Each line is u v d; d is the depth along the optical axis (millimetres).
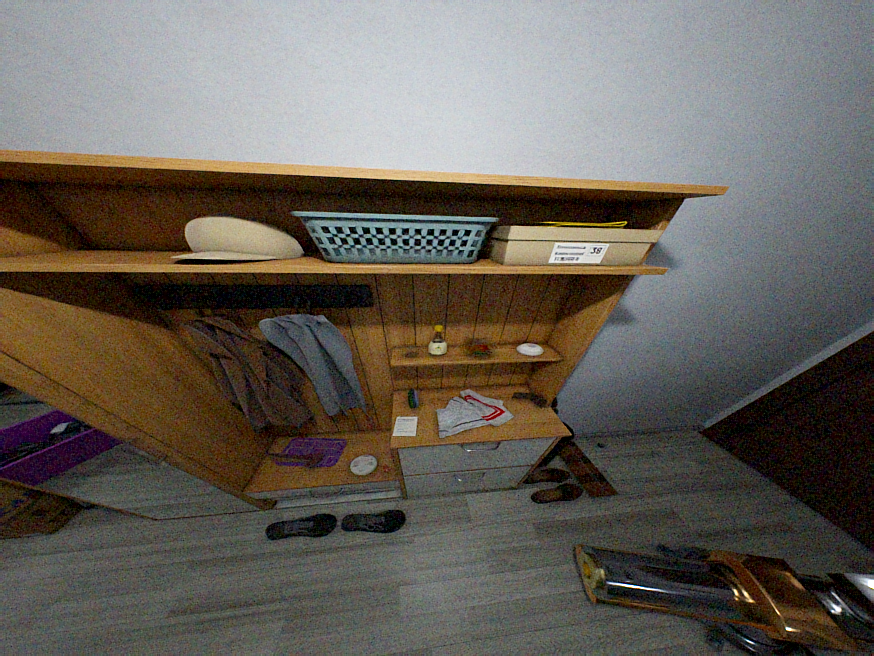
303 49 430
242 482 1044
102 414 594
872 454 1166
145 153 504
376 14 412
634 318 984
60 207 531
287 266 443
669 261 811
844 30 478
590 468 1557
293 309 769
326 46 430
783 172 650
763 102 543
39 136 473
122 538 1161
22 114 451
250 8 396
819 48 492
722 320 1044
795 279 920
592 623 946
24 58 409
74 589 998
